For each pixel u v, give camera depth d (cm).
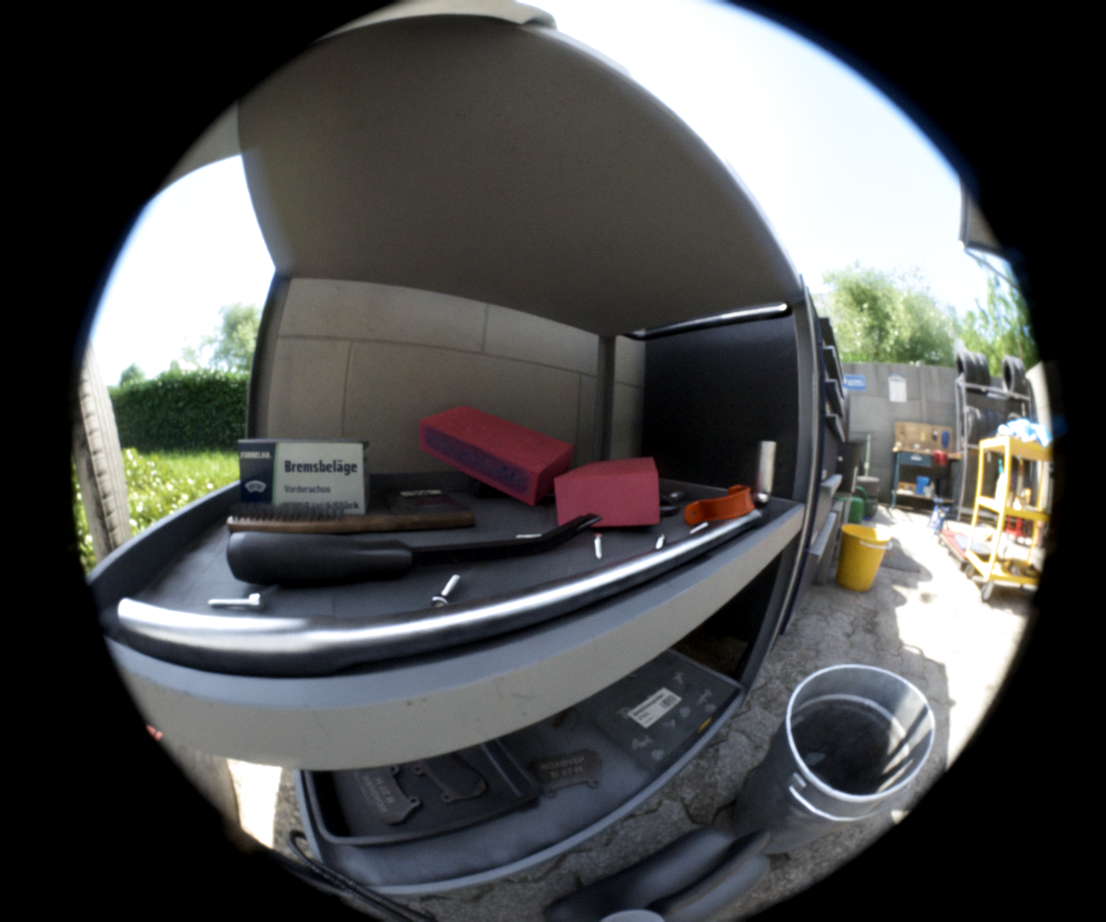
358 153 11.9
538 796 22.5
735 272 31.1
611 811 20.0
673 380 69.7
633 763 28.1
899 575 85.5
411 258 32.2
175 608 5.0
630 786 24.0
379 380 45.4
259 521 18.1
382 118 8.9
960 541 68.8
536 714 8.1
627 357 80.0
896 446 253.3
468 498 43.8
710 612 15.1
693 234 25.6
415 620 10.3
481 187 20.4
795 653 60.7
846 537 94.4
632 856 15.9
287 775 15.1
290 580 12.1
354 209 19.4
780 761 17.0
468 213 24.4
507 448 41.7
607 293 44.2
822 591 93.1
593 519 27.7
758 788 17.9
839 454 120.4
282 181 10.4
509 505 41.4
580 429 72.7
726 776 29.0
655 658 53.5
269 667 5.7
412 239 27.8
